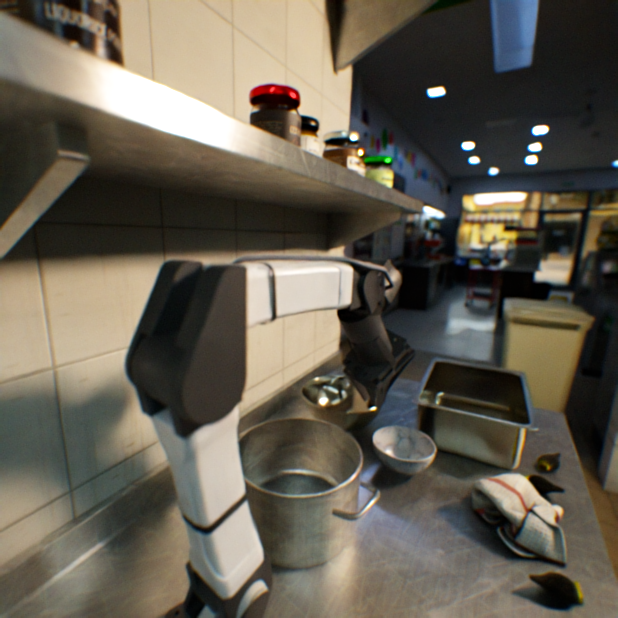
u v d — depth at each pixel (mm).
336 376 1037
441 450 823
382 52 3607
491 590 502
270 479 713
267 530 521
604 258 4036
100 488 580
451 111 5233
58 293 489
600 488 2029
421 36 3308
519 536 560
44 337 481
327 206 902
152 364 276
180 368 253
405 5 954
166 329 298
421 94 4638
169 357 268
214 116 314
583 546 577
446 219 9528
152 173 458
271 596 487
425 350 4471
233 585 340
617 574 1505
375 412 857
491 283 10397
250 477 683
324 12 999
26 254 451
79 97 218
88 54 220
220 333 266
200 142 306
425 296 6885
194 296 271
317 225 1120
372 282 451
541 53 3567
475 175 10395
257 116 550
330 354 1337
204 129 306
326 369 1252
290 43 879
